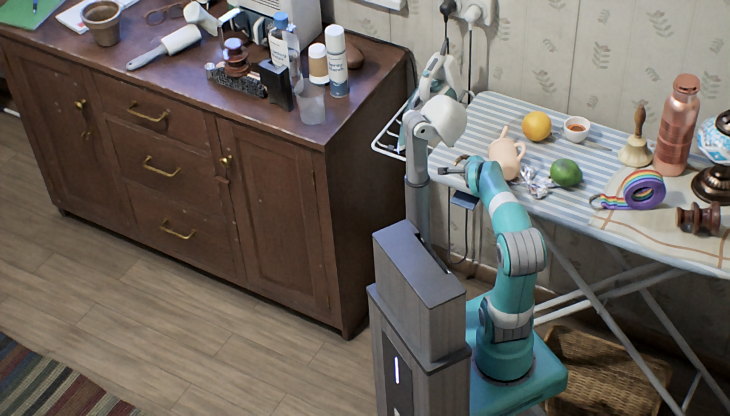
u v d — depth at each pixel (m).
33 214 3.841
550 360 2.491
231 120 2.896
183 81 2.944
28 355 3.388
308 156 2.821
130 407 3.227
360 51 2.994
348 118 2.802
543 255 2.095
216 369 3.315
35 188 3.936
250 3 2.940
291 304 3.357
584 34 2.674
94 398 3.258
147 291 3.555
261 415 3.188
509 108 2.786
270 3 2.891
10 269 3.662
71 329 3.462
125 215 3.547
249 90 2.875
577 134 2.632
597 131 2.704
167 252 3.559
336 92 2.846
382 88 2.957
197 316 3.467
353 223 3.092
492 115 2.771
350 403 3.199
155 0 3.224
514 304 2.230
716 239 2.429
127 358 3.366
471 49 2.897
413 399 2.291
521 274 2.120
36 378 3.323
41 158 3.588
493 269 3.445
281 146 2.855
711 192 2.494
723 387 3.171
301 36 2.972
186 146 3.092
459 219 3.382
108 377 3.320
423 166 2.171
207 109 2.893
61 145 3.468
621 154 2.623
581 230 2.478
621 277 2.816
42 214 3.839
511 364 2.406
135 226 3.557
